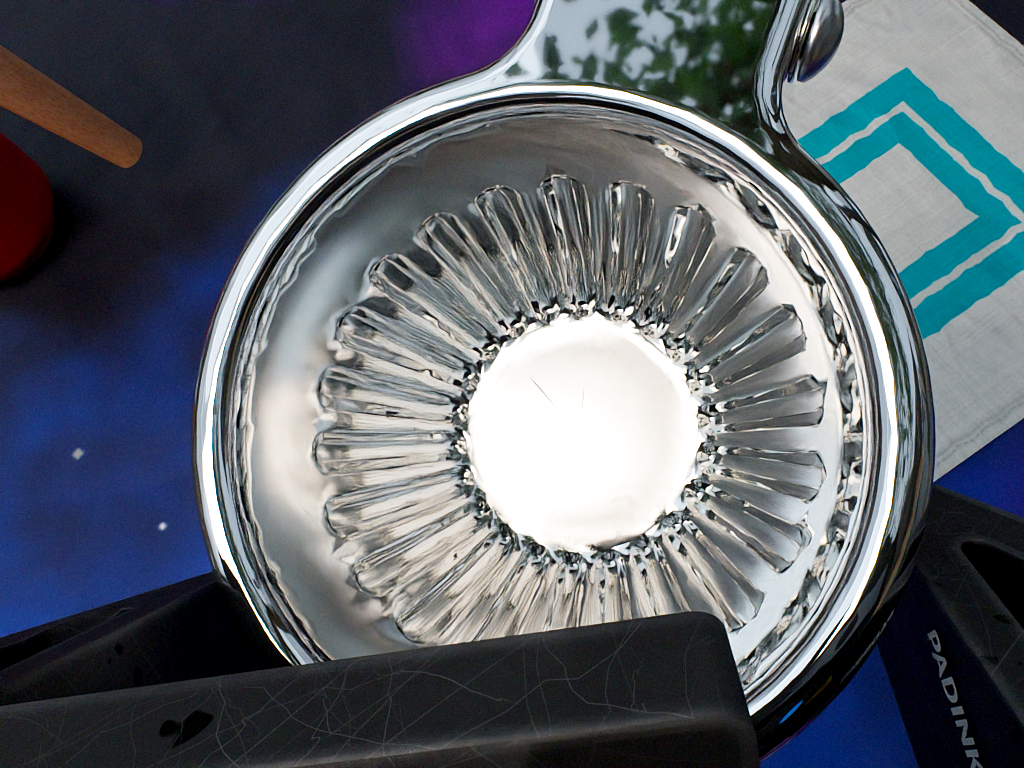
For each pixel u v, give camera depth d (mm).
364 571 105
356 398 113
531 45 84
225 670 91
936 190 340
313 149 397
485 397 124
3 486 366
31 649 79
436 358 122
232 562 86
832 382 85
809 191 75
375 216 98
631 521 117
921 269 330
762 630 84
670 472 116
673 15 80
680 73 79
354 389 113
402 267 110
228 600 86
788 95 364
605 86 81
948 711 74
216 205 395
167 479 354
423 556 114
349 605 97
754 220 86
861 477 75
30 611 345
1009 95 348
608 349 120
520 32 399
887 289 72
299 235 90
